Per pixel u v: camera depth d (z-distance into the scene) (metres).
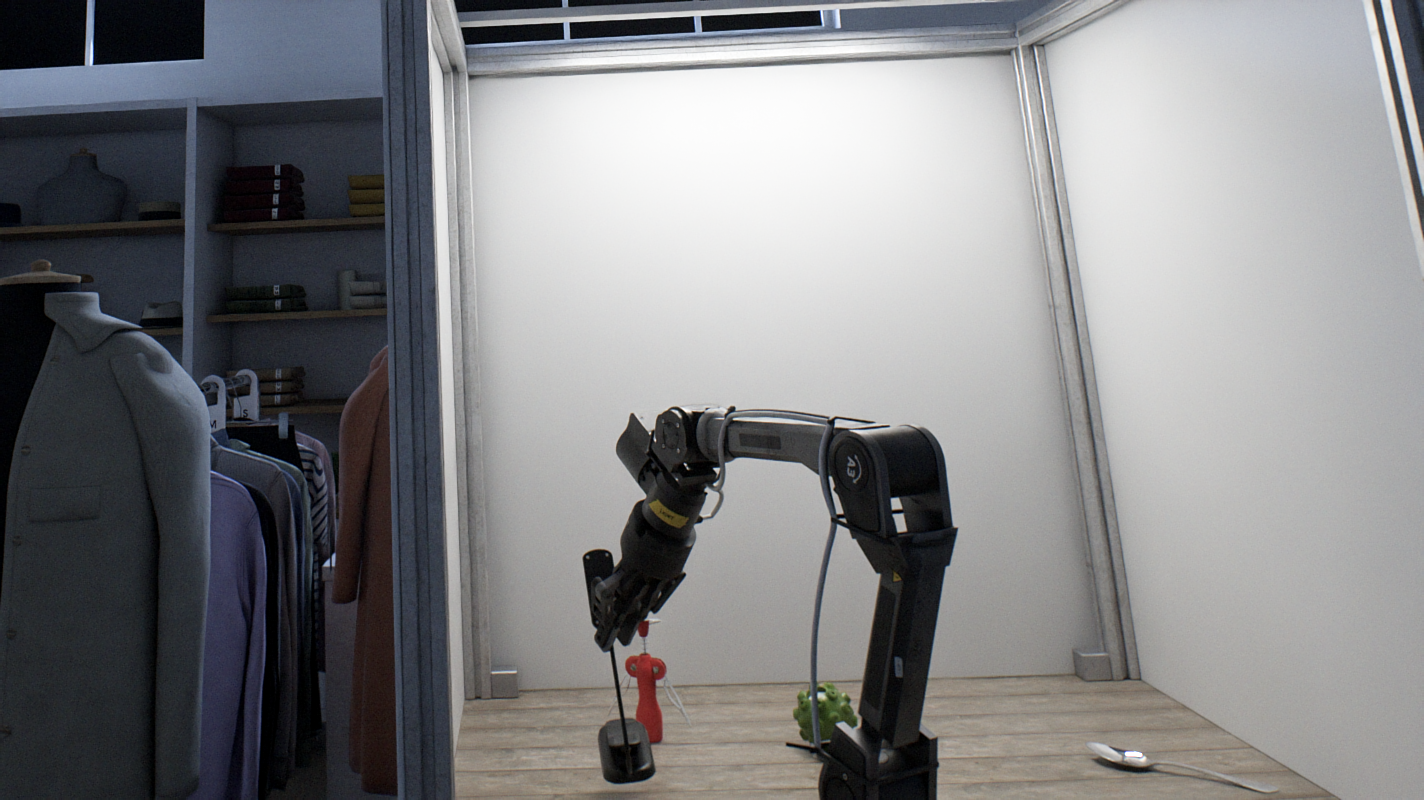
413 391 1.131
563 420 1.965
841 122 2.057
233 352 5.019
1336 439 1.338
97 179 4.972
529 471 1.949
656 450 1.360
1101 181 1.855
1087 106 1.889
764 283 2.001
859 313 1.983
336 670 2.640
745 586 1.896
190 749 1.778
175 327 4.778
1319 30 1.335
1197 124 1.585
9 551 1.795
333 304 5.033
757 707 1.756
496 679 1.846
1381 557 1.272
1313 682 1.395
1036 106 2.009
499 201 2.052
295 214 4.865
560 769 1.550
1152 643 1.767
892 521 1.069
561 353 1.990
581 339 1.993
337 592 2.263
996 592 1.878
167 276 5.113
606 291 2.009
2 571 1.816
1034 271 1.986
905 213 2.017
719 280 2.005
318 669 2.988
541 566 1.916
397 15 1.207
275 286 4.722
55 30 5.590
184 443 1.872
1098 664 1.814
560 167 2.061
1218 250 1.551
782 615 1.884
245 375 3.260
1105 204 1.846
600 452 1.951
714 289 2.002
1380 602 1.276
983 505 1.908
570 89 2.091
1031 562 1.885
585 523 1.928
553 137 2.073
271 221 4.752
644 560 1.361
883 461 1.080
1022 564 1.885
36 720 1.729
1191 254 1.615
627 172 2.054
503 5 5.455
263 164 5.193
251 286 5.076
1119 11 1.774
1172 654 1.712
